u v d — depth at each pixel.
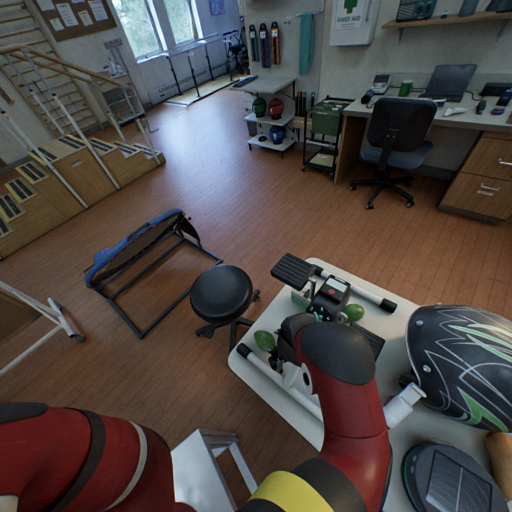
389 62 1.936
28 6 3.486
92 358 1.586
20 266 2.353
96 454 0.244
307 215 2.197
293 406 0.624
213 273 1.274
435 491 0.433
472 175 1.628
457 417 0.469
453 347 0.444
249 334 0.772
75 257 2.314
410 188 2.225
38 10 3.641
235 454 1.037
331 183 2.468
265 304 1.654
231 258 1.989
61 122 4.417
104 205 2.884
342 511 0.208
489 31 1.523
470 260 1.634
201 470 0.655
